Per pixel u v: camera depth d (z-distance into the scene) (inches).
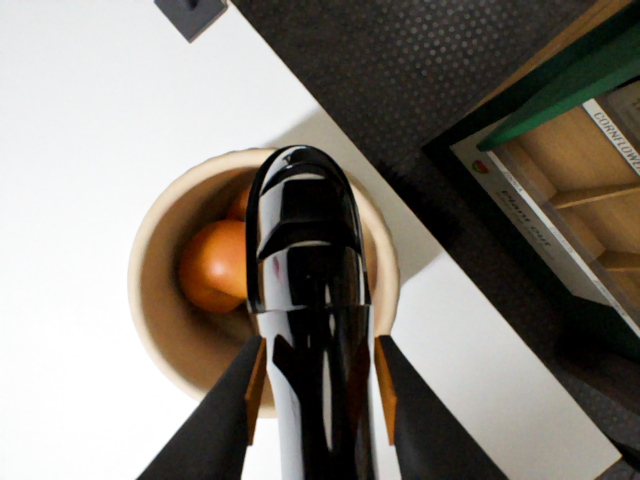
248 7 49.87
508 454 21.05
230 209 17.40
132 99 19.94
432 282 20.52
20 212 20.24
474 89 50.54
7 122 19.98
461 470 2.77
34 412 20.83
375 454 4.23
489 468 2.79
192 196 13.75
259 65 19.87
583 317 45.95
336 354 4.07
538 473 21.12
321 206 5.37
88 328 20.59
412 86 50.49
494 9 49.99
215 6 19.24
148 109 19.97
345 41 50.15
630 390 40.31
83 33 19.75
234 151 11.12
